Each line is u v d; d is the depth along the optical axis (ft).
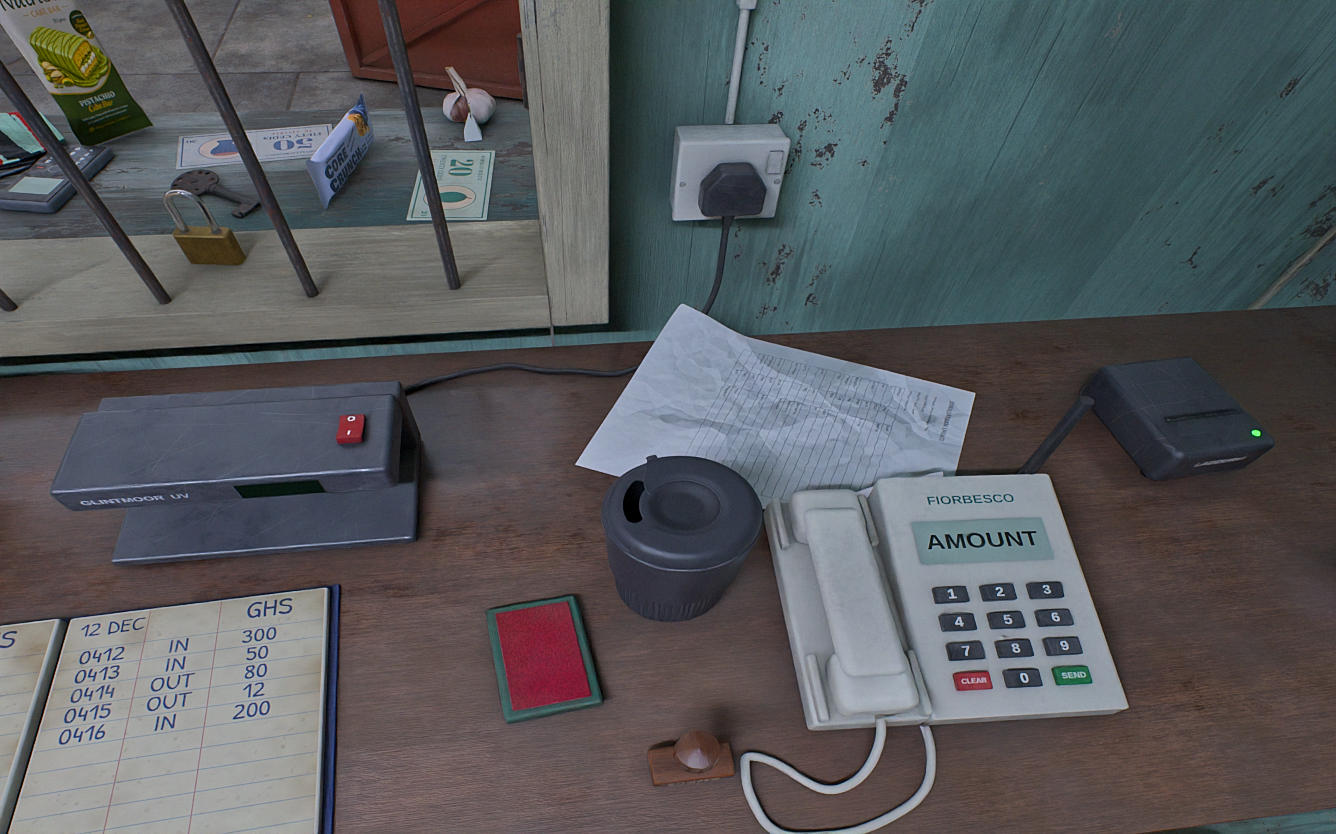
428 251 2.304
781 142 2.016
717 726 1.636
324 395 1.846
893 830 1.516
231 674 1.624
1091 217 2.547
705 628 1.783
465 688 1.664
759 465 2.103
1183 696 1.725
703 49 1.879
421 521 1.938
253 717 1.568
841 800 1.549
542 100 1.670
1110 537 2.001
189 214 2.477
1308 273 2.869
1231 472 2.166
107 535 1.869
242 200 2.492
